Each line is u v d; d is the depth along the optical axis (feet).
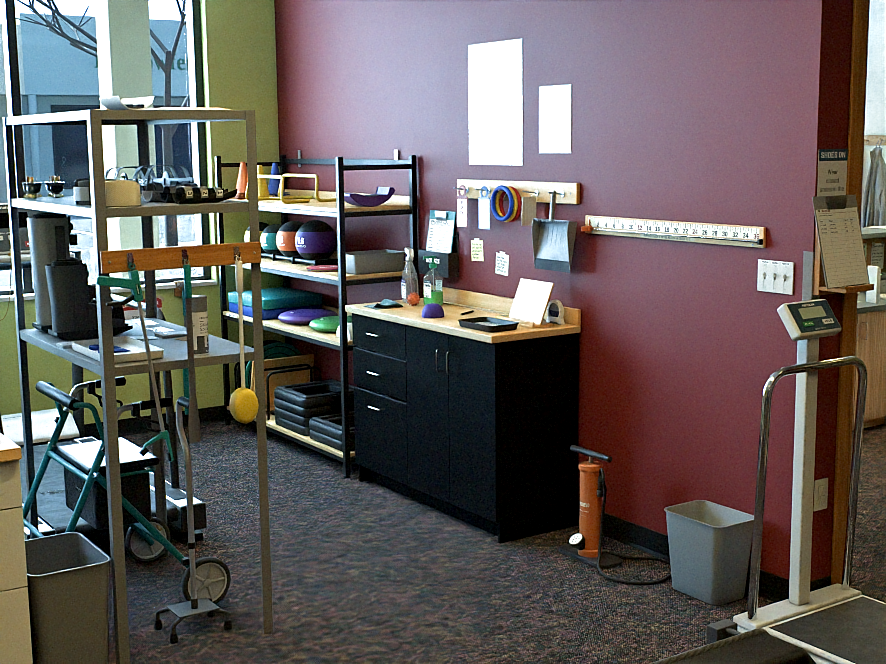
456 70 19.351
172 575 15.973
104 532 16.450
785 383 14.397
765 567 14.932
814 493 14.402
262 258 23.415
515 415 16.945
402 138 20.863
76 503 14.958
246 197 22.835
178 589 15.468
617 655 13.334
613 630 14.014
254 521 18.213
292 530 17.769
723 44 14.696
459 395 17.454
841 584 14.535
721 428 15.322
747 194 14.606
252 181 13.264
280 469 21.099
